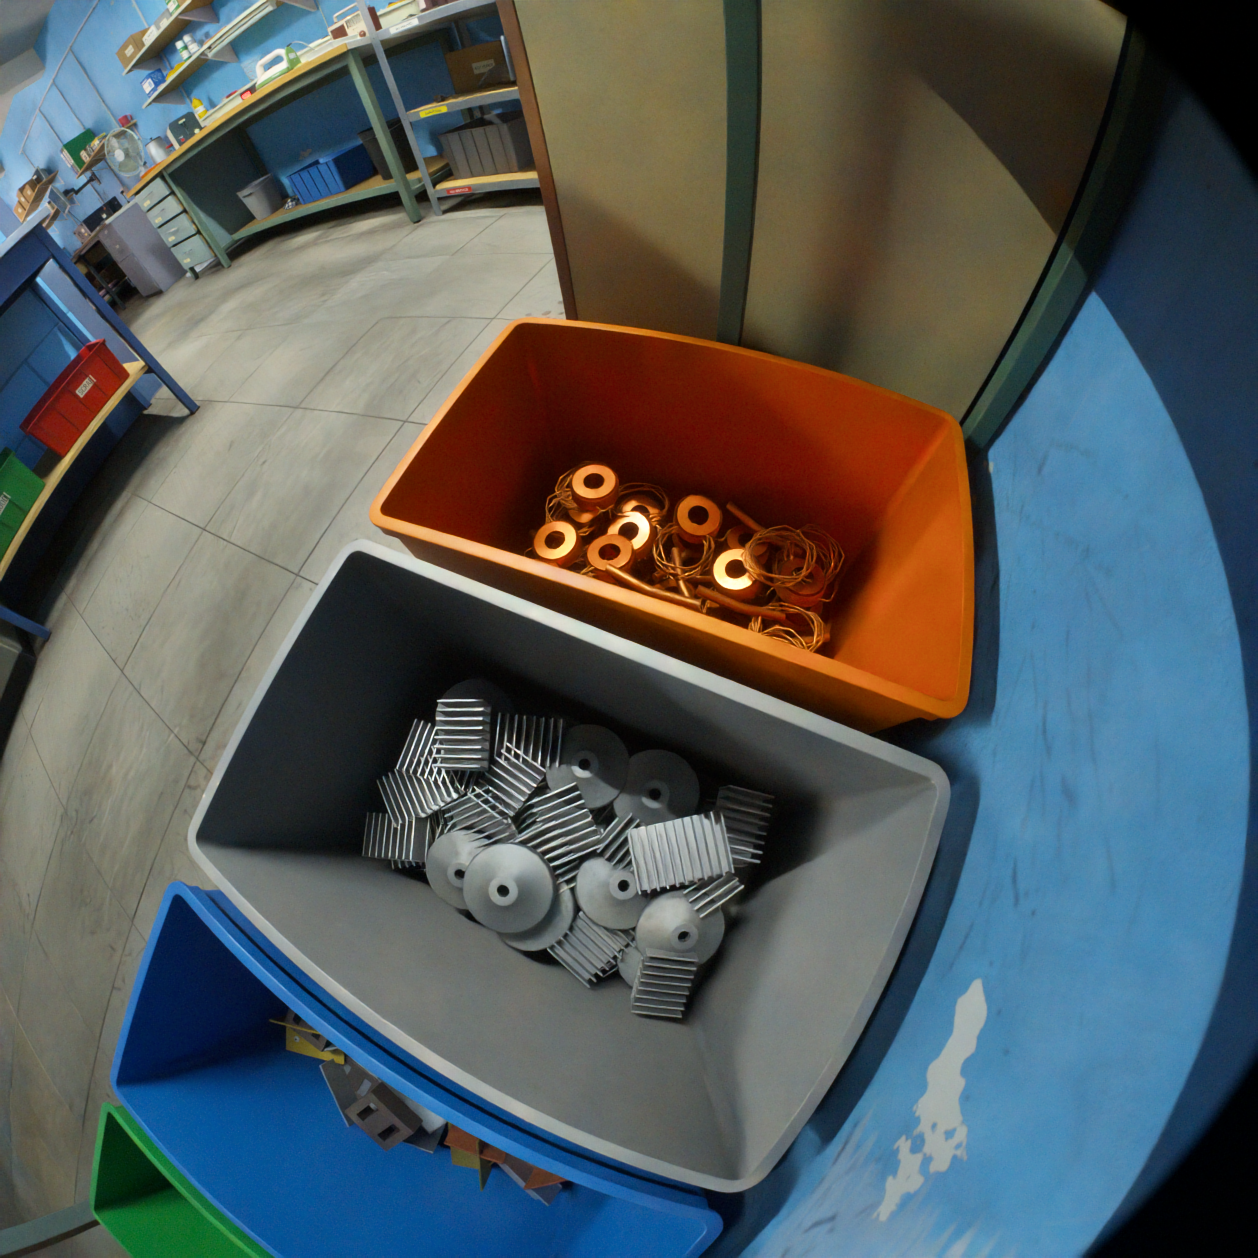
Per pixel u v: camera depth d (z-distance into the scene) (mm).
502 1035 263
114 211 2021
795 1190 143
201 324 1688
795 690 335
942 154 172
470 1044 238
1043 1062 72
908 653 329
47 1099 389
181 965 293
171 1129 199
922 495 371
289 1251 131
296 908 306
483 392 469
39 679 928
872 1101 157
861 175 232
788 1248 99
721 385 440
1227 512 61
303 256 1724
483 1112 208
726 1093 235
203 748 712
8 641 854
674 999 343
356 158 1611
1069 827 138
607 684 379
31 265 553
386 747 530
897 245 269
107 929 591
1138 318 104
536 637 355
